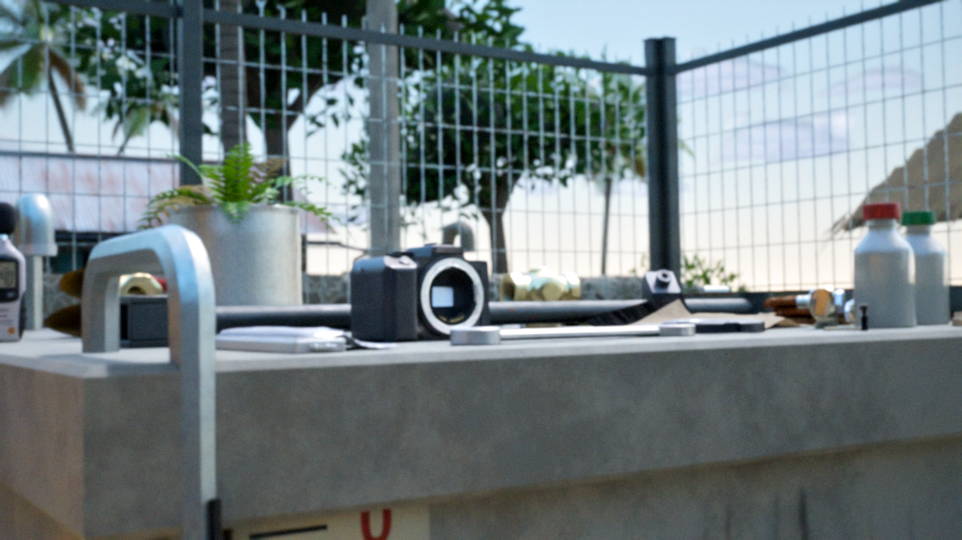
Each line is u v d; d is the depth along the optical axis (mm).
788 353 916
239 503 662
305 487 685
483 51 3291
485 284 1026
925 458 1053
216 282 1957
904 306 1154
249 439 667
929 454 1056
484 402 757
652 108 3642
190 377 647
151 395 637
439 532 768
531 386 778
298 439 683
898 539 1027
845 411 951
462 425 747
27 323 2202
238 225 1965
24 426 760
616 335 956
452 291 1017
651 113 3646
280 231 2011
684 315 1372
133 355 776
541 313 1230
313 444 689
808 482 966
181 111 2783
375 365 714
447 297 1013
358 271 979
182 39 2778
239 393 665
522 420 773
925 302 1264
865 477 1006
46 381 699
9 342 1239
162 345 933
